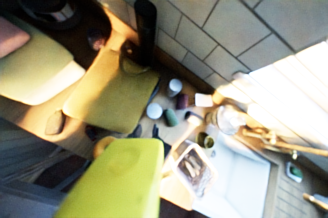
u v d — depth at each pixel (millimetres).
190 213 1189
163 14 249
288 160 551
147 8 201
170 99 418
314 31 148
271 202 480
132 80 333
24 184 320
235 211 562
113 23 378
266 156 514
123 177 81
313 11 134
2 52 192
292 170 512
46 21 310
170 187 355
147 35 241
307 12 137
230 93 378
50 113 299
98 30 373
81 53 354
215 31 219
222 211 473
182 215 1161
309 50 256
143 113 377
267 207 482
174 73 447
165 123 393
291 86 324
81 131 313
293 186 525
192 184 354
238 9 170
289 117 306
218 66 297
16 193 289
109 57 322
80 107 270
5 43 191
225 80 332
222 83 353
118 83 318
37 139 672
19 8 327
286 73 321
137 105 315
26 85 221
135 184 76
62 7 312
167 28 278
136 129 185
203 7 194
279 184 501
